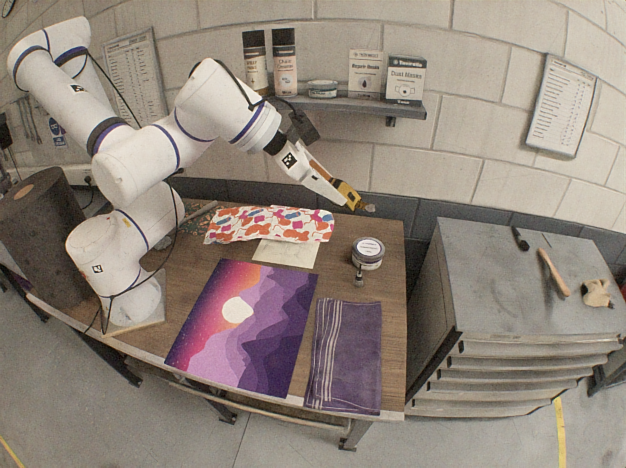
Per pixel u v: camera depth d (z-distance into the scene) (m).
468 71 0.711
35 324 1.605
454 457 1.074
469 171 0.919
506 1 0.533
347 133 0.939
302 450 1.174
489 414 1.056
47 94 0.367
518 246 0.861
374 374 0.628
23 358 1.350
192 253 0.973
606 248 0.931
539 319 0.632
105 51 0.843
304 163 0.497
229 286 0.854
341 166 1.025
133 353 0.664
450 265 0.809
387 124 0.881
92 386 1.329
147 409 1.282
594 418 0.974
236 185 1.178
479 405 0.939
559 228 0.954
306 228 1.054
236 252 0.975
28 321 1.613
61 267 0.692
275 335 0.725
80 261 0.563
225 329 0.736
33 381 1.238
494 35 0.615
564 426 1.027
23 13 0.650
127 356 1.334
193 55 0.842
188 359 0.662
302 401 0.591
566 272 0.752
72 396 1.245
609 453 0.685
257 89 0.770
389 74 0.664
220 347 0.694
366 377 0.630
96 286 0.624
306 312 0.781
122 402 1.289
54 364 1.386
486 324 0.643
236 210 1.125
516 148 0.817
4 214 0.524
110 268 0.616
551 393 0.853
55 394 1.220
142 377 1.431
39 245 0.612
